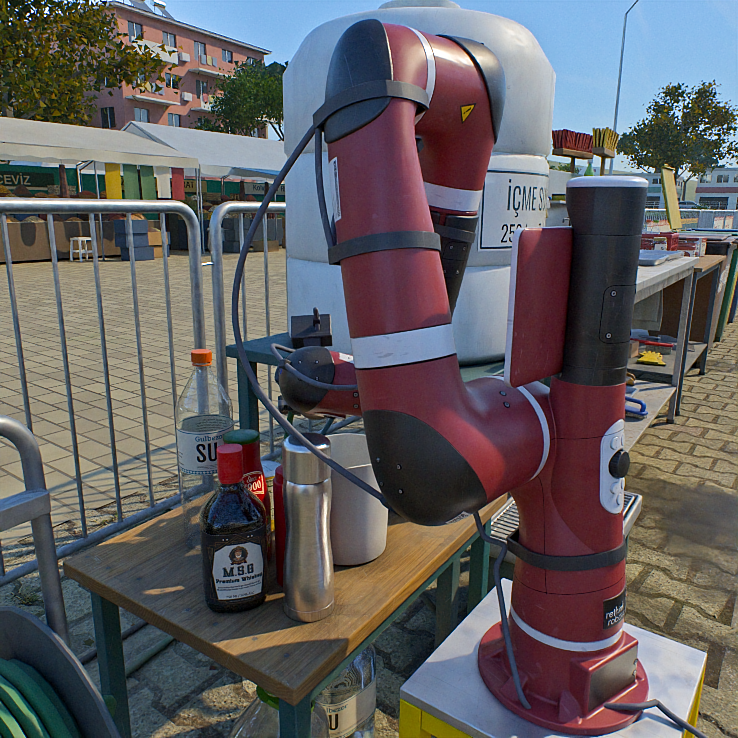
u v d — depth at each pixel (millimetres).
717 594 1837
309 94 1423
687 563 1997
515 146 1406
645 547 2092
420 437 606
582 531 716
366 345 614
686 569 1963
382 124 591
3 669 708
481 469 628
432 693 772
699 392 3877
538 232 624
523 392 714
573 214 660
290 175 1551
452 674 804
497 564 785
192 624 837
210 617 851
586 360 677
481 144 730
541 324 653
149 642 1615
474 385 705
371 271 601
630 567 1971
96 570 958
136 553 1006
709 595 1828
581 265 661
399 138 593
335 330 1501
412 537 1063
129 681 1479
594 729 711
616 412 692
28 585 1848
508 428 665
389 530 1085
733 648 1613
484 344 1482
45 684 707
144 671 1511
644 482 2587
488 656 817
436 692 773
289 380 858
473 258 1418
